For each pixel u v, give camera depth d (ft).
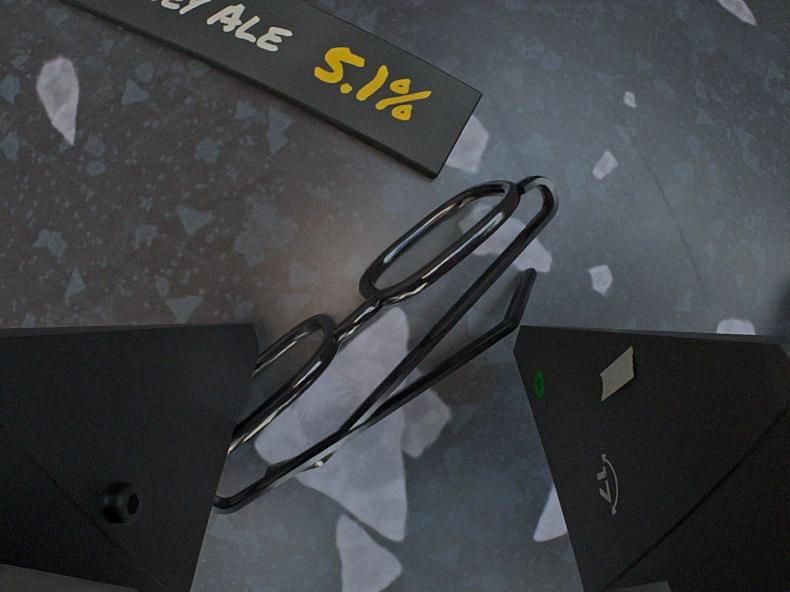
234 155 0.459
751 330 0.540
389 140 0.458
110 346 0.177
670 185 0.520
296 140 0.467
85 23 0.432
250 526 0.467
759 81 0.541
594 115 0.507
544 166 0.499
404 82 0.459
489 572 0.500
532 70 0.497
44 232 0.434
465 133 0.488
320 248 0.472
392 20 0.476
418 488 0.488
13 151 0.426
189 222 0.455
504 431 0.498
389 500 0.485
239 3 0.436
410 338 0.484
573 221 0.504
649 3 0.517
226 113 0.457
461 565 0.496
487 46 0.490
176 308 0.455
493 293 0.494
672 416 0.179
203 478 0.277
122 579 0.171
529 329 0.385
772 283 0.544
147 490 0.203
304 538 0.474
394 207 0.480
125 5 0.420
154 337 0.218
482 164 0.491
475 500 0.496
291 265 0.469
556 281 0.503
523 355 0.401
